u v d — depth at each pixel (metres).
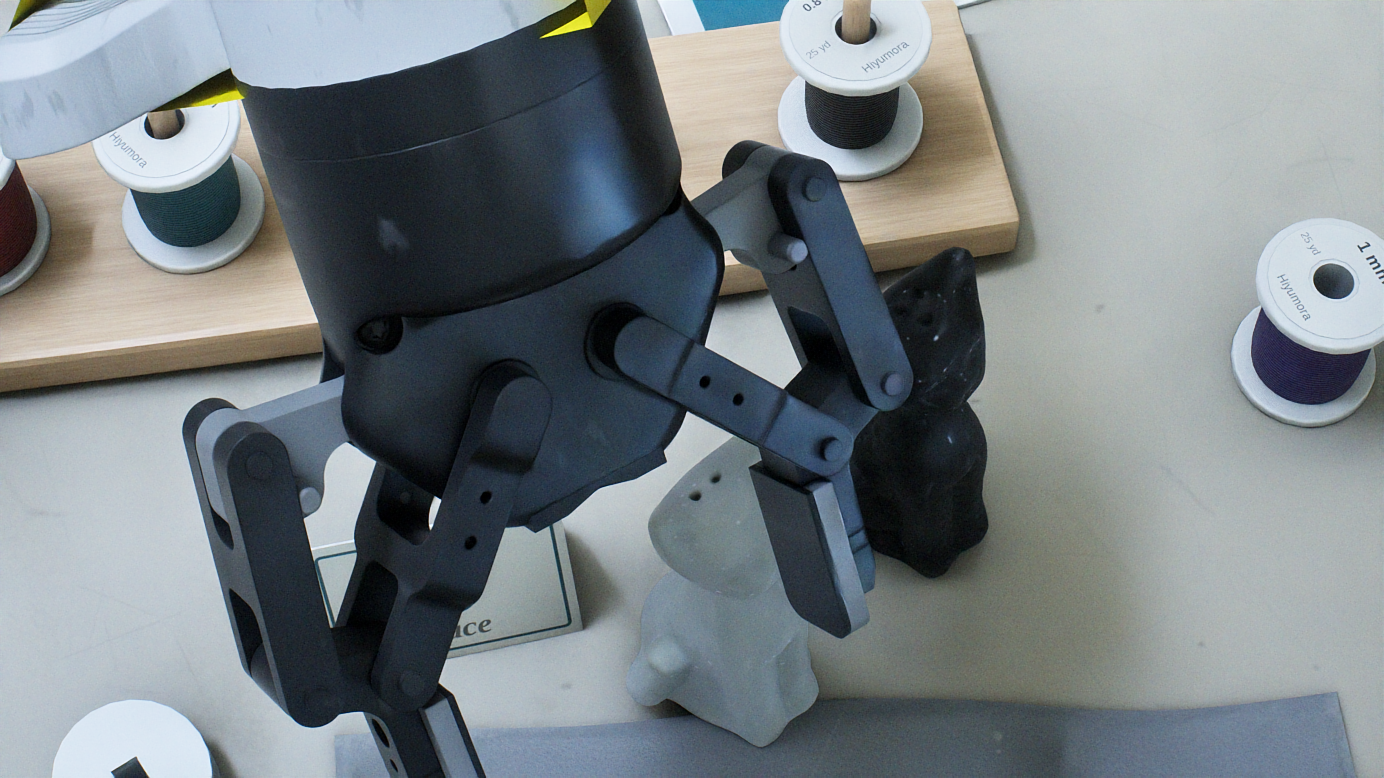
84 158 0.687
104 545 0.625
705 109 0.708
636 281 0.432
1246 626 0.623
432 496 0.437
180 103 0.403
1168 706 0.607
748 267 0.675
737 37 0.727
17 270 0.655
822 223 0.455
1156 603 0.627
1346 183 0.722
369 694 0.411
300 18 0.376
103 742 0.572
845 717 0.600
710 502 0.527
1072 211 0.712
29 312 0.651
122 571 0.620
